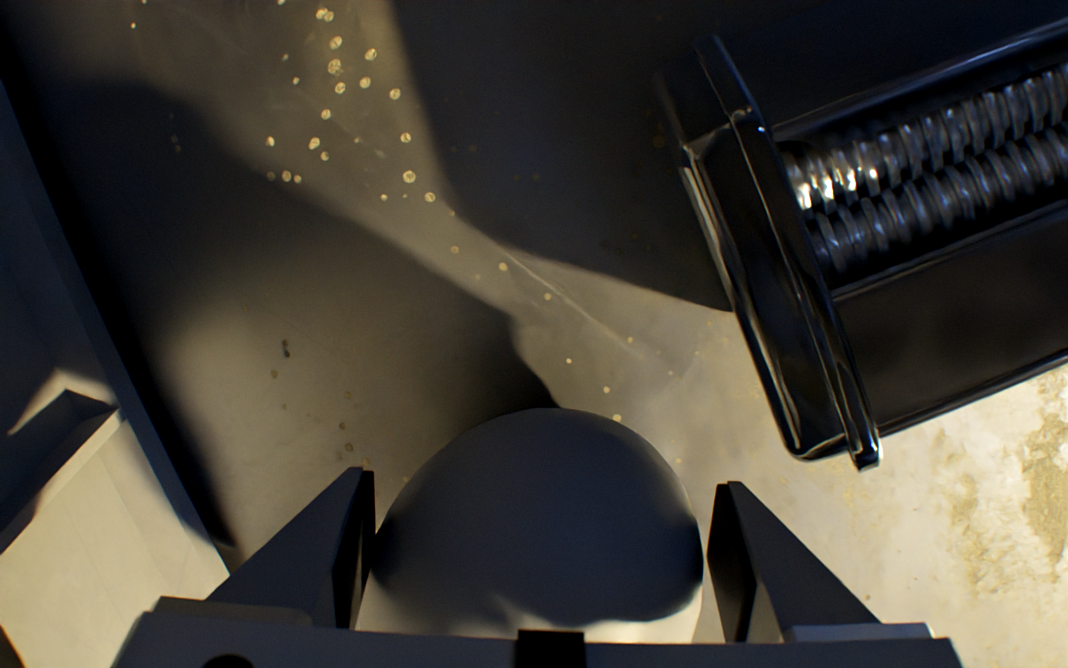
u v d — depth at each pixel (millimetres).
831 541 216
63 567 190
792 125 150
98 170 206
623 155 191
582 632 114
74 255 214
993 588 215
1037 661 222
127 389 214
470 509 168
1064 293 149
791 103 153
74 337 205
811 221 173
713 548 181
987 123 154
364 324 211
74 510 200
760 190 151
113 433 212
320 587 147
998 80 147
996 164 155
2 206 195
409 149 196
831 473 209
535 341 207
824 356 156
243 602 142
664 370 206
